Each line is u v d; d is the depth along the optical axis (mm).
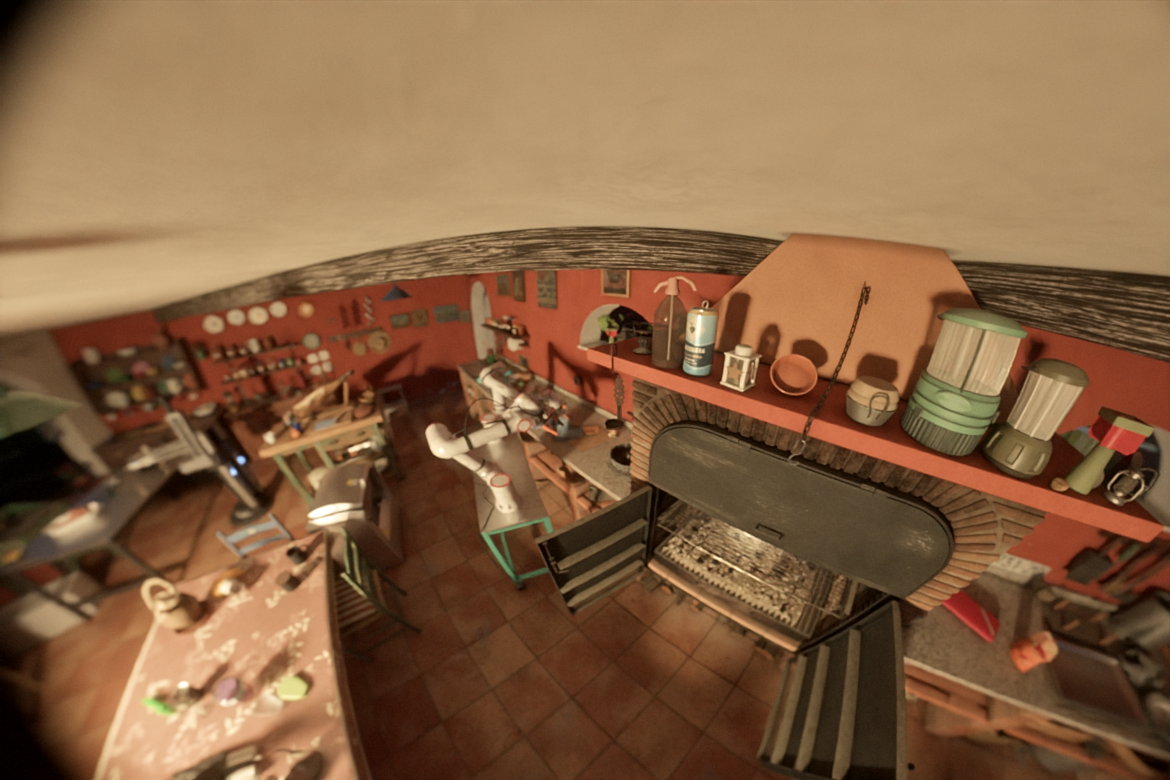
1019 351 551
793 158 281
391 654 785
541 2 74
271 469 1805
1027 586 469
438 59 103
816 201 443
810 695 504
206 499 1086
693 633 1211
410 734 436
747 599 1052
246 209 206
